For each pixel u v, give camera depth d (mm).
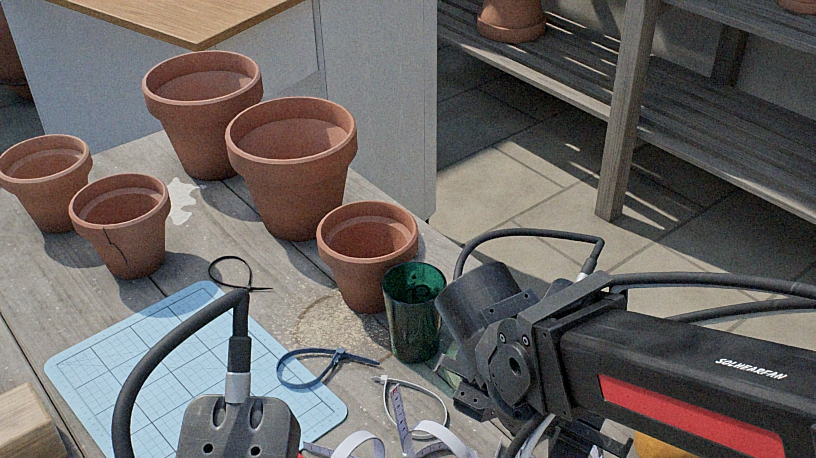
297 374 899
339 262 906
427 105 2083
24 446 772
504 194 2555
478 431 836
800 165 2123
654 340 426
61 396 882
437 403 867
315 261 1060
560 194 2551
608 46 2734
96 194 1036
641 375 409
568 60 2635
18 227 1128
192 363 915
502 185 2595
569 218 2450
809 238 2356
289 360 916
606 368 435
